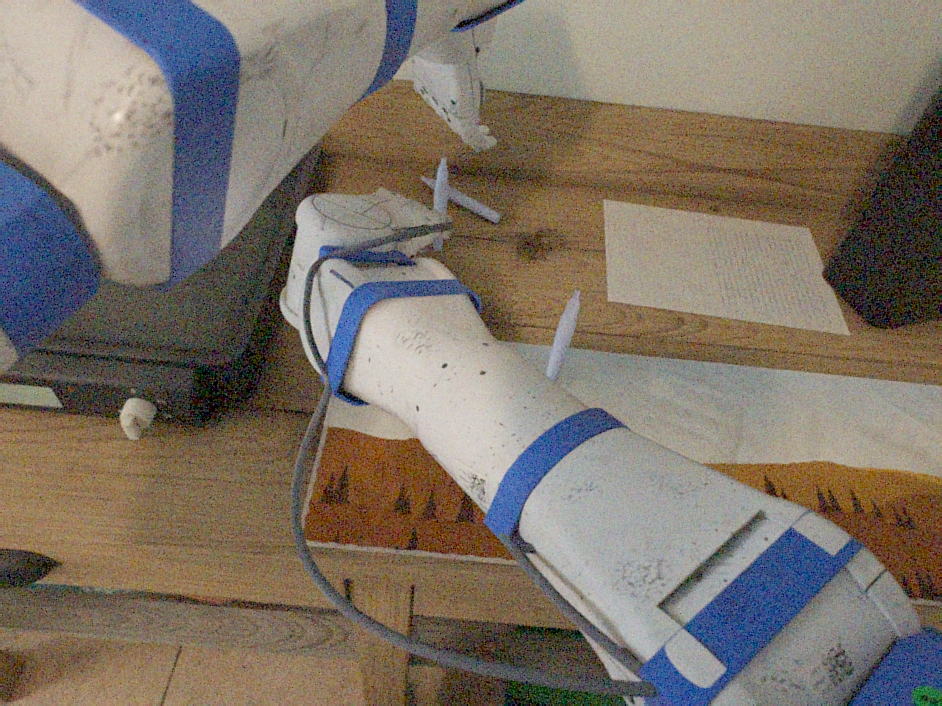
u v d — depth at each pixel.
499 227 0.857
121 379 0.559
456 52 0.496
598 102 0.860
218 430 0.614
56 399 0.578
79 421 0.608
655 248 0.854
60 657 1.258
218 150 0.182
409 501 0.579
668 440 0.649
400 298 0.397
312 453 0.606
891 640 0.228
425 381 0.363
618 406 0.672
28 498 0.554
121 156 0.152
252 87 0.179
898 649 0.225
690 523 0.257
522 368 0.353
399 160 0.929
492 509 0.310
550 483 0.291
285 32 0.186
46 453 0.583
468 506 0.582
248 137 0.194
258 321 0.620
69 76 0.150
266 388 0.651
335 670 1.284
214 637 1.083
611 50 0.815
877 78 0.822
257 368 0.632
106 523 0.545
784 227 0.910
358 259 0.435
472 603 0.656
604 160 0.909
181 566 0.627
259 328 0.625
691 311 0.779
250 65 0.172
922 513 0.618
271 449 0.605
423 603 0.665
